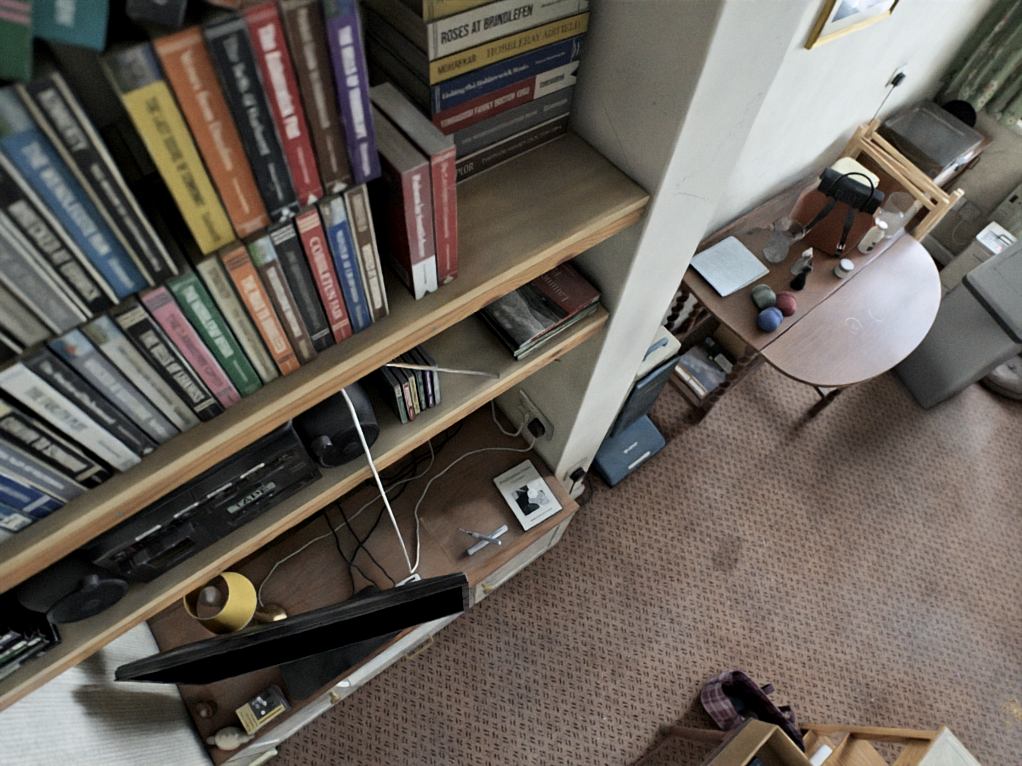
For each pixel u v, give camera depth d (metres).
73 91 0.350
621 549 2.235
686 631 2.097
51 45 0.510
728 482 2.394
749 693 1.951
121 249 0.405
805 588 2.194
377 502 1.726
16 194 0.327
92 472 0.544
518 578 2.160
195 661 1.078
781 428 2.532
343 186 0.503
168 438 0.591
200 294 0.479
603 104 0.793
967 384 2.553
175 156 0.382
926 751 1.301
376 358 0.692
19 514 0.516
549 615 2.101
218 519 0.776
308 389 0.647
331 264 0.560
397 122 0.556
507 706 1.942
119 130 0.572
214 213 0.438
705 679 2.016
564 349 1.066
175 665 1.051
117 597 0.743
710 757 1.283
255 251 0.481
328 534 1.665
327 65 0.404
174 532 0.724
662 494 2.353
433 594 1.172
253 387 0.620
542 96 0.771
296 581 1.599
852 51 1.684
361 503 1.721
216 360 0.576
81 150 0.333
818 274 2.001
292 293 0.563
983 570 2.260
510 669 2.002
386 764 1.827
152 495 0.601
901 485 2.431
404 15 0.605
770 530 2.303
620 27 0.690
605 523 2.281
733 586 2.186
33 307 0.387
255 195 0.450
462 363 0.998
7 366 0.403
